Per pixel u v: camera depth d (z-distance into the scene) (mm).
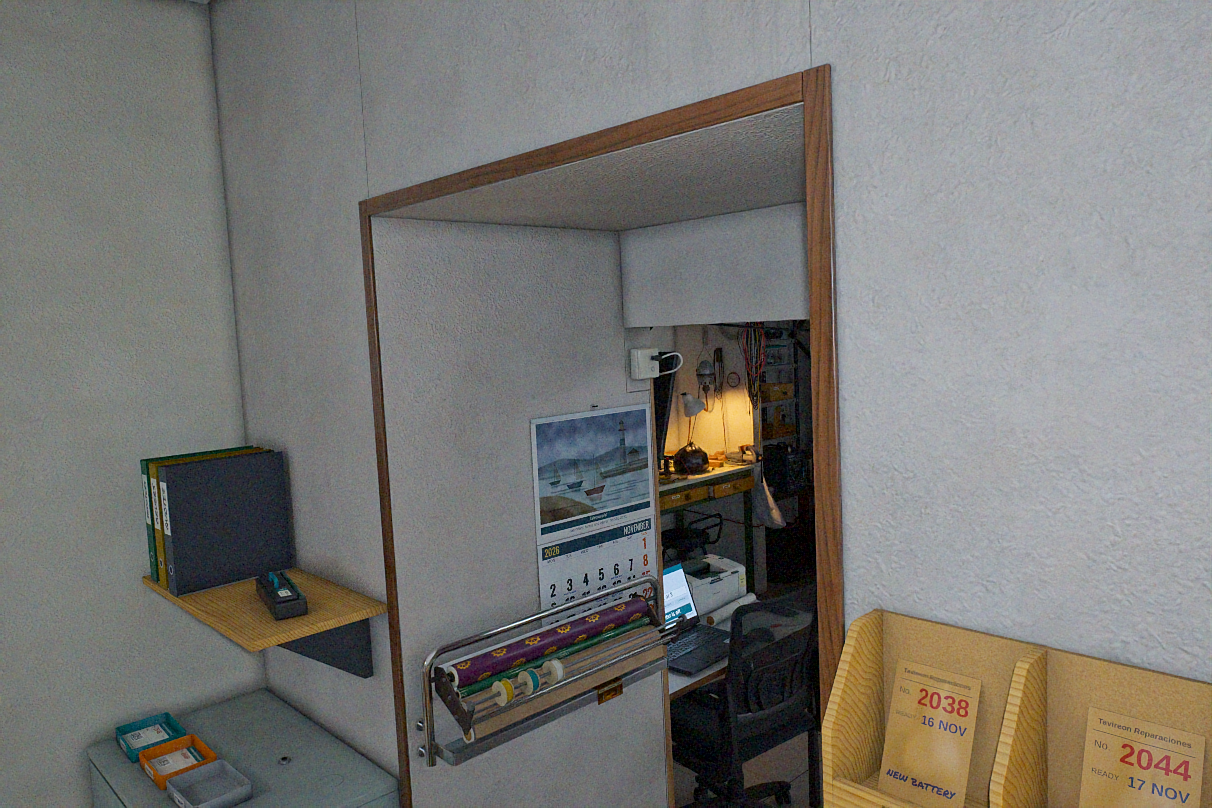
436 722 1912
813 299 1011
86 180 2102
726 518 5836
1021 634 881
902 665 970
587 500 2209
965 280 888
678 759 2842
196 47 2270
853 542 1014
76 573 2111
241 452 2224
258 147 2141
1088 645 835
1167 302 760
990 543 895
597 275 2216
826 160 982
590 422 2209
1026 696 819
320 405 2022
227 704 2333
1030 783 833
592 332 2210
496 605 2019
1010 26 833
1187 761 768
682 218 2052
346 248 1856
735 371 5662
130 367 2182
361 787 1867
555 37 1310
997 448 881
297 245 2031
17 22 1995
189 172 2267
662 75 1162
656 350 2327
